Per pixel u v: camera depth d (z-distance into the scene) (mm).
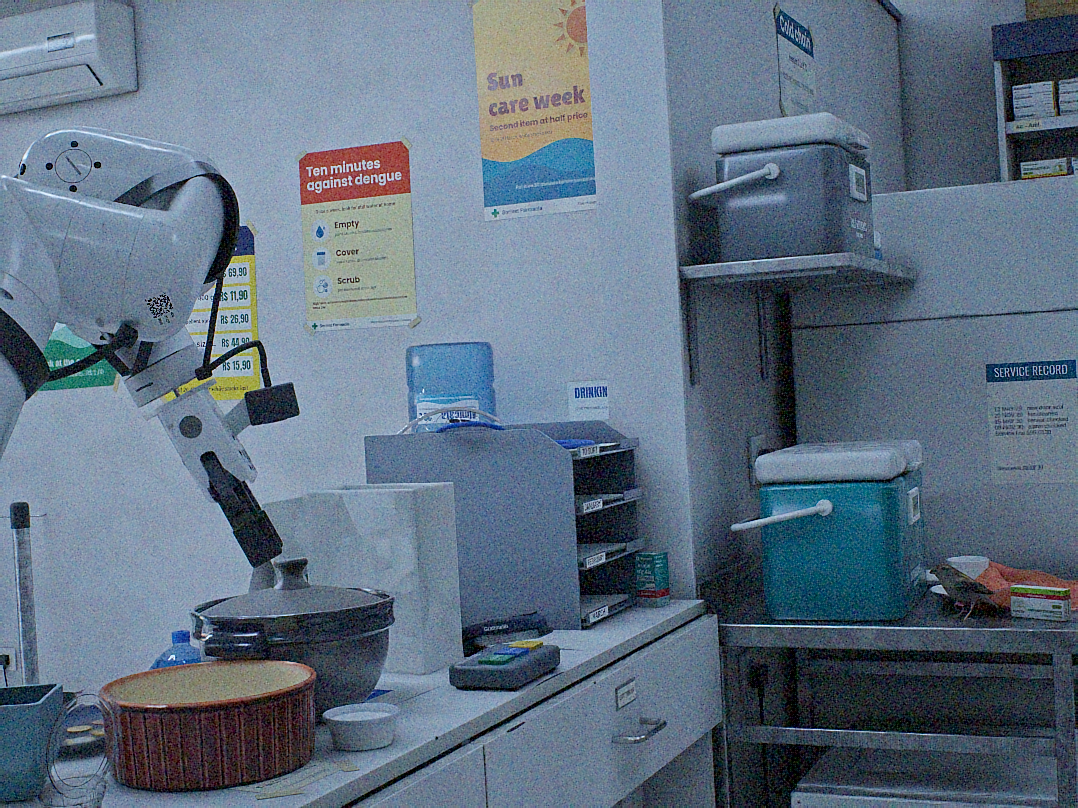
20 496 5448
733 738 2204
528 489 2003
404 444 2078
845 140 2197
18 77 5125
